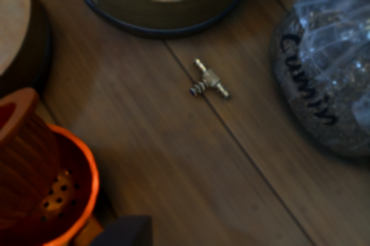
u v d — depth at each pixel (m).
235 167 0.289
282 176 0.290
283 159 0.294
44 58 0.284
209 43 0.319
